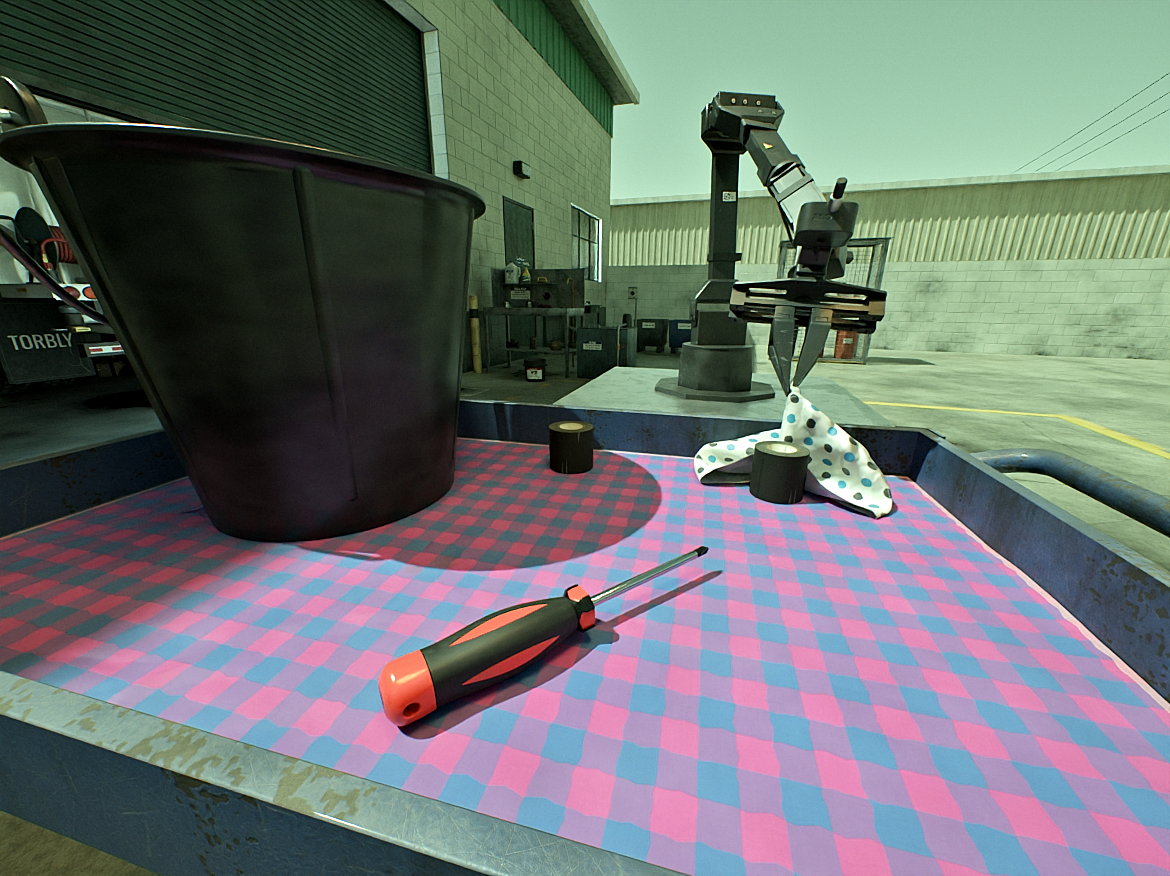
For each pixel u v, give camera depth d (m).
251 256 0.267
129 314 0.283
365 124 4.506
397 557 0.334
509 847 0.112
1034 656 0.246
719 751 0.192
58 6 2.529
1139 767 0.187
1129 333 8.491
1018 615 0.279
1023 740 0.199
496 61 6.033
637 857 0.155
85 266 0.282
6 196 3.827
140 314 0.280
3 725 0.150
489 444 0.597
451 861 0.110
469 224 0.382
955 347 9.427
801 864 0.154
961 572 0.323
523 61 6.662
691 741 0.196
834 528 0.384
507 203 6.658
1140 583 0.236
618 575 0.315
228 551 0.339
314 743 0.194
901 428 0.495
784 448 0.449
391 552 0.340
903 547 0.355
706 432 0.543
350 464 0.342
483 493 0.446
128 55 2.821
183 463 0.345
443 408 0.400
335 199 0.275
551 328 8.585
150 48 2.914
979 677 0.232
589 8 7.288
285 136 3.779
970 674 0.234
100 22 2.690
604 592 0.265
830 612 0.279
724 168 0.738
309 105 3.946
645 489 0.460
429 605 0.282
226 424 0.308
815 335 0.452
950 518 0.404
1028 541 0.316
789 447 0.445
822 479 0.471
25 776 0.157
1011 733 0.202
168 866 0.150
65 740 0.142
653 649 0.248
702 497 0.442
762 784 0.179
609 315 11.629
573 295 6.077
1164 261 8.075
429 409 0.380
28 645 0.246
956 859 0.156
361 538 0.360
